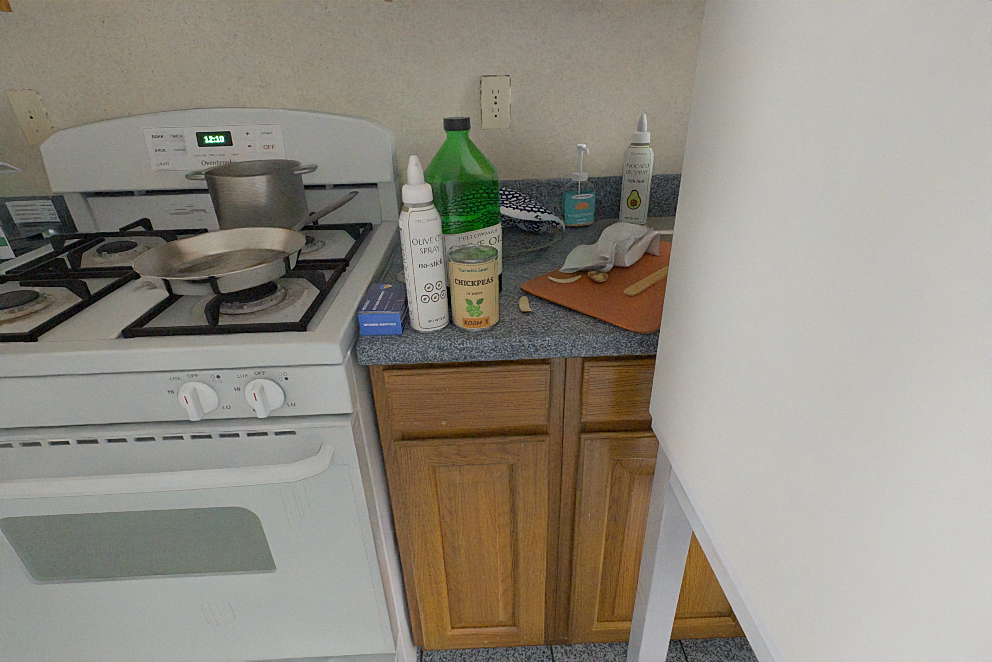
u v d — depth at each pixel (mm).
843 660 336
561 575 1037
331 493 780
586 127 1198
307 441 734
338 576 867
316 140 1103
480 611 1051
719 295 477
